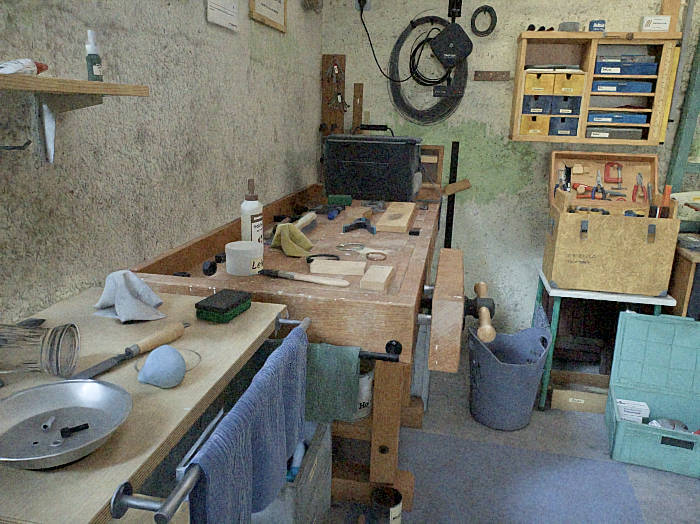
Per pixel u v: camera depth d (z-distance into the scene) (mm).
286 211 2205
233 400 1090
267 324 913
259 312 965
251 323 915
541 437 2132
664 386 2155
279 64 2079
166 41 1281
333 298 1053
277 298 1075
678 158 2412
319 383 1037
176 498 509
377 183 2163
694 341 2106
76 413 607
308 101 2517
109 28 1077
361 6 2528
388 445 1673
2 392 676
